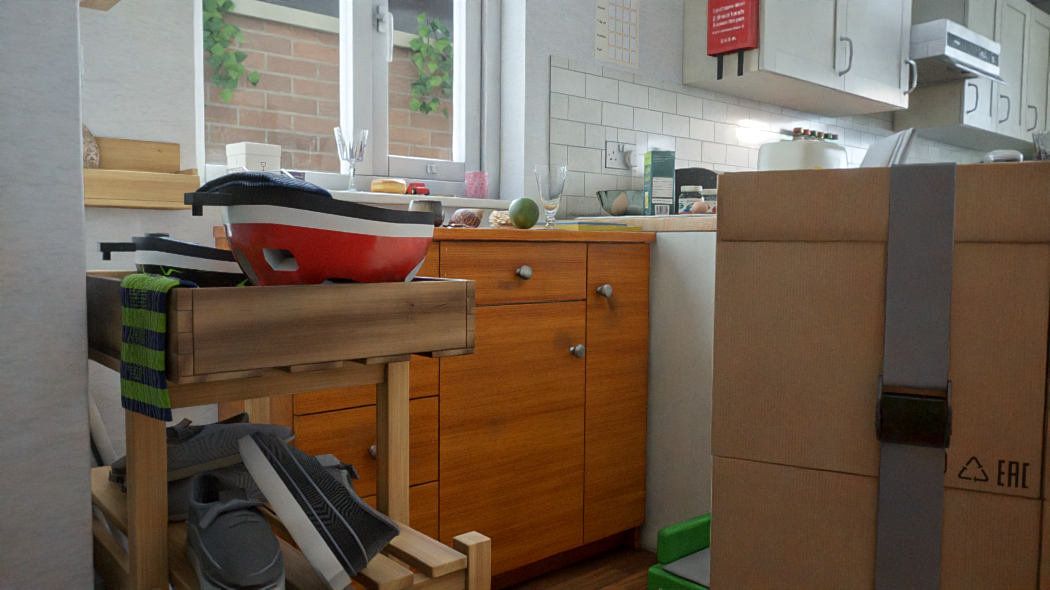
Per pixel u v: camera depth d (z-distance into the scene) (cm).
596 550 210.7
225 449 101.0
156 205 155.0
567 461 193.2
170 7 167.5
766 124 317.2
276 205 77.5
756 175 70.1
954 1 368.1
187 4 169.7
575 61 245.6
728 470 72.7
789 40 267.2
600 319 198.3
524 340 181.9
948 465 64.2
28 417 81.6
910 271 64.4
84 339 84.6
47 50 81.0
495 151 241.4
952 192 62.8
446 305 87.7
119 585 88.7
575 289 191.9
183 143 170.7
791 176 68.7
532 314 183.1
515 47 235.8
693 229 201.4
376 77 215.6
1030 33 419.4
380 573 82.9
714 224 196.5
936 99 375.5
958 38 323.3
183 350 69.3
